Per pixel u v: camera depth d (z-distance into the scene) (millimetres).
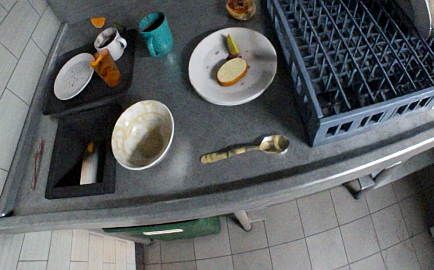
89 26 813
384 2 706
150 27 667
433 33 521
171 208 436
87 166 880
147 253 1160
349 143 492
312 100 441
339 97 553
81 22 838
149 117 541
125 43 655
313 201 1243
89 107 609
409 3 508
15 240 475
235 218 1240
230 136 530
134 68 665
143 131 541
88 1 792
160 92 610
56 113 601
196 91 579
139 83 634
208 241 1184
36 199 475
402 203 1153
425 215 1092
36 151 548
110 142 528
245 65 593
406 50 600
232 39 637
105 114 577
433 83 439
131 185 487
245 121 545
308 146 500
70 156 577
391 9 701
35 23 671
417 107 482
